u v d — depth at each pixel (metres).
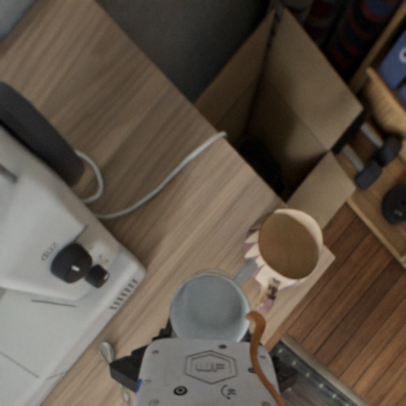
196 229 0.456
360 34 0.833
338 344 1.358
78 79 0.397
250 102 0.954
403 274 1.371
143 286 0.453
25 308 0.347
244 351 0.206
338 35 0.880
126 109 0.414
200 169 0.444
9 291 0.341
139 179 0.430
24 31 0.378
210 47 0.778
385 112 1.100
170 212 0.445
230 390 0.163
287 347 1.306
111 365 0.206
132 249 0.442
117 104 0.410
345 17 0.838
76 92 0.399
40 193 0.184
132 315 0.456
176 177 0.439
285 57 0.783
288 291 0.501
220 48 0.822
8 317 0.344
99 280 0.311
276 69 0.821
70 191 0.210
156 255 0.450
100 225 0.278
